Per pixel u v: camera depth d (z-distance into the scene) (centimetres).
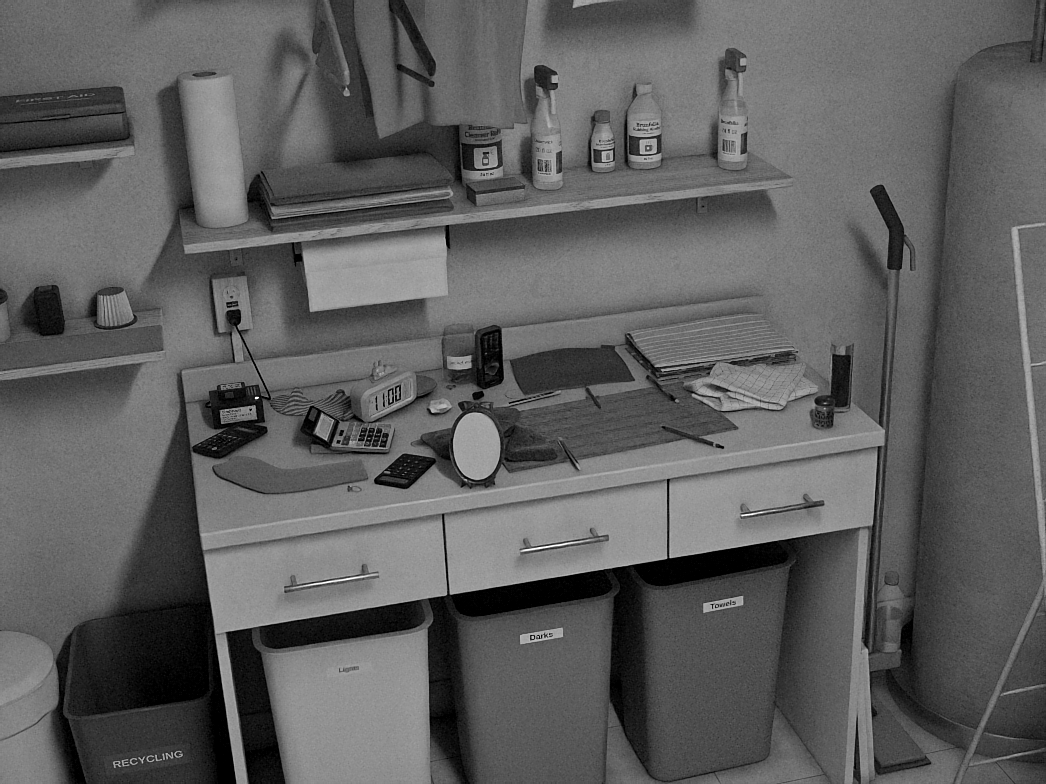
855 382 344.9
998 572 316.5
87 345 276.7
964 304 303.0
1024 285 290.6
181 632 321.9
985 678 327.8
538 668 302.4
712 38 303.7
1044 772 322.7
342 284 285.8
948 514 322.2
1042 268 287.5
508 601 325.2
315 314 305.4
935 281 339.6
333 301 286.7
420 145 297.1
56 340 279.8
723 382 289.2
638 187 290.9
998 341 298.2
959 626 328.0
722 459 270.3
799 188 321.8
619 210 313.3
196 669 325.7
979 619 323.4
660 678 311.8
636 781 325.5
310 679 289.8
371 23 256.7
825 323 336.7
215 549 254.6
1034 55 288.2
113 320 286.4
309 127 290.1
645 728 322.4
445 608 311.2
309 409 281.9
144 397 303.1
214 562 255.6
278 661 286.6
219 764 315.9
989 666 326.1
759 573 305.1
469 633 295.3
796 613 328.6
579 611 298.8
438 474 267.3
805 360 339.1
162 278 294.5
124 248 290.3
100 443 304.6
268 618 262.5
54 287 284.6
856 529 291.4
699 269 323.4
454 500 259.7
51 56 273.2
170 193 288.4
